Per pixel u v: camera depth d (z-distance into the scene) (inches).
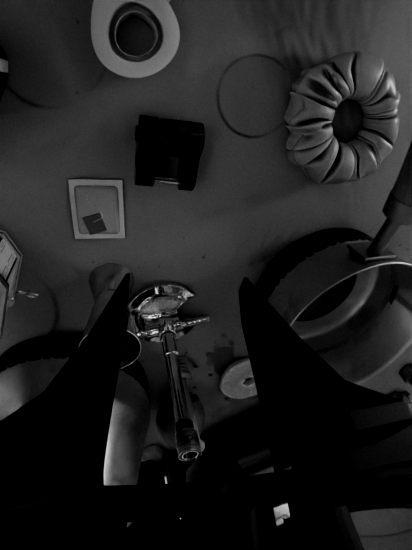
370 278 14.43
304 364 4.39
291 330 4.88
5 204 9.35
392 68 9.54
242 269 12.78
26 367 10.72
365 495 3.77
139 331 12.04
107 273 10.90
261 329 5.11
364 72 8.33
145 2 6.78
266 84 9.17
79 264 11.06
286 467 4.58
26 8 7.04
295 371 4.28
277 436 4.87
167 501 3.29
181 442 8.28
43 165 9.04
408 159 7.68
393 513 41.64
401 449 3.34
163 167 9.89
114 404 11.07
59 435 2.66
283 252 12.15
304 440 4.17
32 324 11.98
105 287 10.49
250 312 5.43
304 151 9.58
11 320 11.67
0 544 2.97
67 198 9.74
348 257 10.33
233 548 2.36
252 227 11.80
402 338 12.97
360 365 13.79
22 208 9.56
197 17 7.74
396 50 9.29
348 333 15.02
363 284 14.63
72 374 3.68
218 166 10.26
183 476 16.55
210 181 10.47
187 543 2.77
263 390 5.22
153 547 2.24
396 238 13.75
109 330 4.30
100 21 6.78
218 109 9.30
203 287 12.84
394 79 8.89
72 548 2.97
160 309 12.24
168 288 12.13
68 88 8.05
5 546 2.96
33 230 10.03
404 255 14.46
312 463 3.91
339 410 3.48
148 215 10.64
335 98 8.74
